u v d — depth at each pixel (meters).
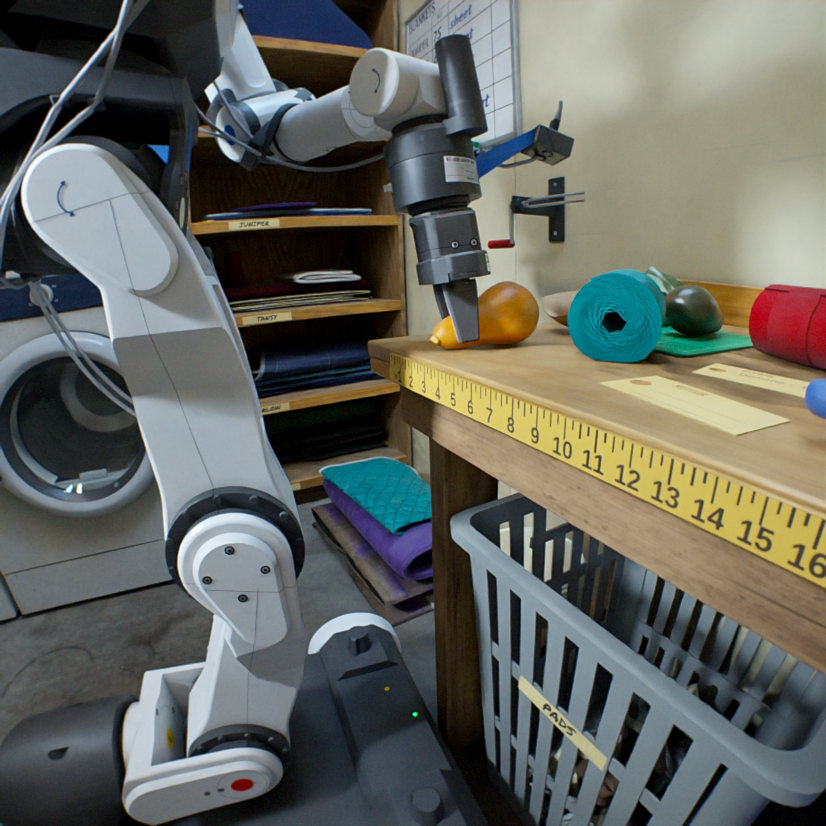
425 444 1.827
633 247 0.846
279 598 0.422
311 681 0.781
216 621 0.526
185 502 0.408
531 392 0.310
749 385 0.321
